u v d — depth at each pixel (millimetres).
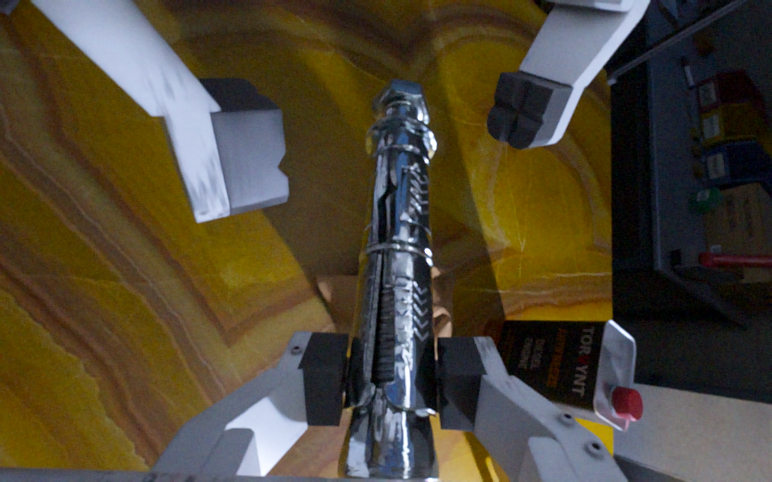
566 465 54
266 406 68
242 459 54
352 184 470
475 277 553
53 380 287
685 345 1223
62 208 311
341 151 472
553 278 655
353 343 90
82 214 318
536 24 809
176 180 362
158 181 354
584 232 740
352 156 479
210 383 343
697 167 1092
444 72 611
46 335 290
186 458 54
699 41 1374
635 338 1370
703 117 1221
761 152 1120
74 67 336
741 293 980
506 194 632
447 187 560
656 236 888
